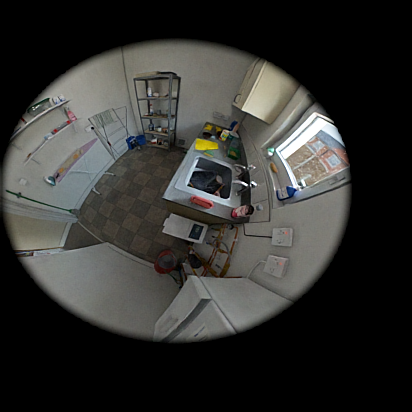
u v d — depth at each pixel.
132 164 1.799
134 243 1.133
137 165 1.791
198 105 1.010
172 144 2.040
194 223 0.882
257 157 0.552
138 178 1.646
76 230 1.050
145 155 1.941
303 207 0.151
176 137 1.888
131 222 1.279
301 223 0.138
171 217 0.899
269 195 0.368
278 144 0.369
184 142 2.110
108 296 0.209
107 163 1.636
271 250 0.208
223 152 0.833
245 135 0.824
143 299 0.304
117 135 1.473
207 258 0.644
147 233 1.226
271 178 0.383
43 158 0.402
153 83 0.711
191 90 0.767
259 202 0.425
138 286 0.450
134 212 1.356
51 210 0.660
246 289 0.121
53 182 0.550
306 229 0.109
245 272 0.244
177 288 0.559
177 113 1.277
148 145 2.006
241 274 0.254
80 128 0.702
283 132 0.299
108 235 1.132
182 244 1.185
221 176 0.872
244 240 0.406
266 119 0.358
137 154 1.950
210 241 0.793
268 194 0.375
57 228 0.754
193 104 1.016
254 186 0.432
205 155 0.770
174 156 1.968
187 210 0.680
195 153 0.773
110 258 0.712
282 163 0.341
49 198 0.619
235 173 0.705
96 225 1.173
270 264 0.156
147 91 0.812
